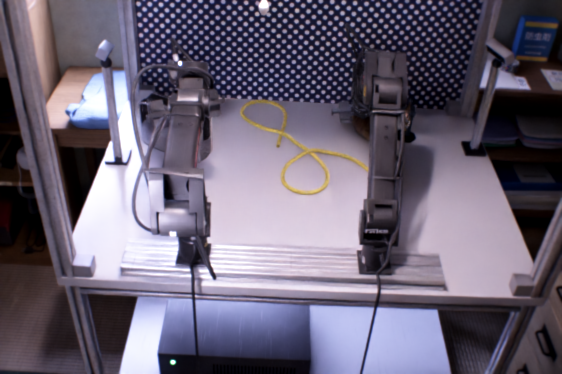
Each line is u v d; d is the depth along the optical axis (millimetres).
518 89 2092
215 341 1784
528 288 1307
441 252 1426
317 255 1358
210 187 1578
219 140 1746
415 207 1551
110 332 2301
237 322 1843
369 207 1265
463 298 1326
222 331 1814
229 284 1320
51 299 2411
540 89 2101
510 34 2328
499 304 1336
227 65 1864
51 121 2098
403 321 2111
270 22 1778
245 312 1875
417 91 1903
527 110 2510
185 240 1283
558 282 1839
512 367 2144
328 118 1864
